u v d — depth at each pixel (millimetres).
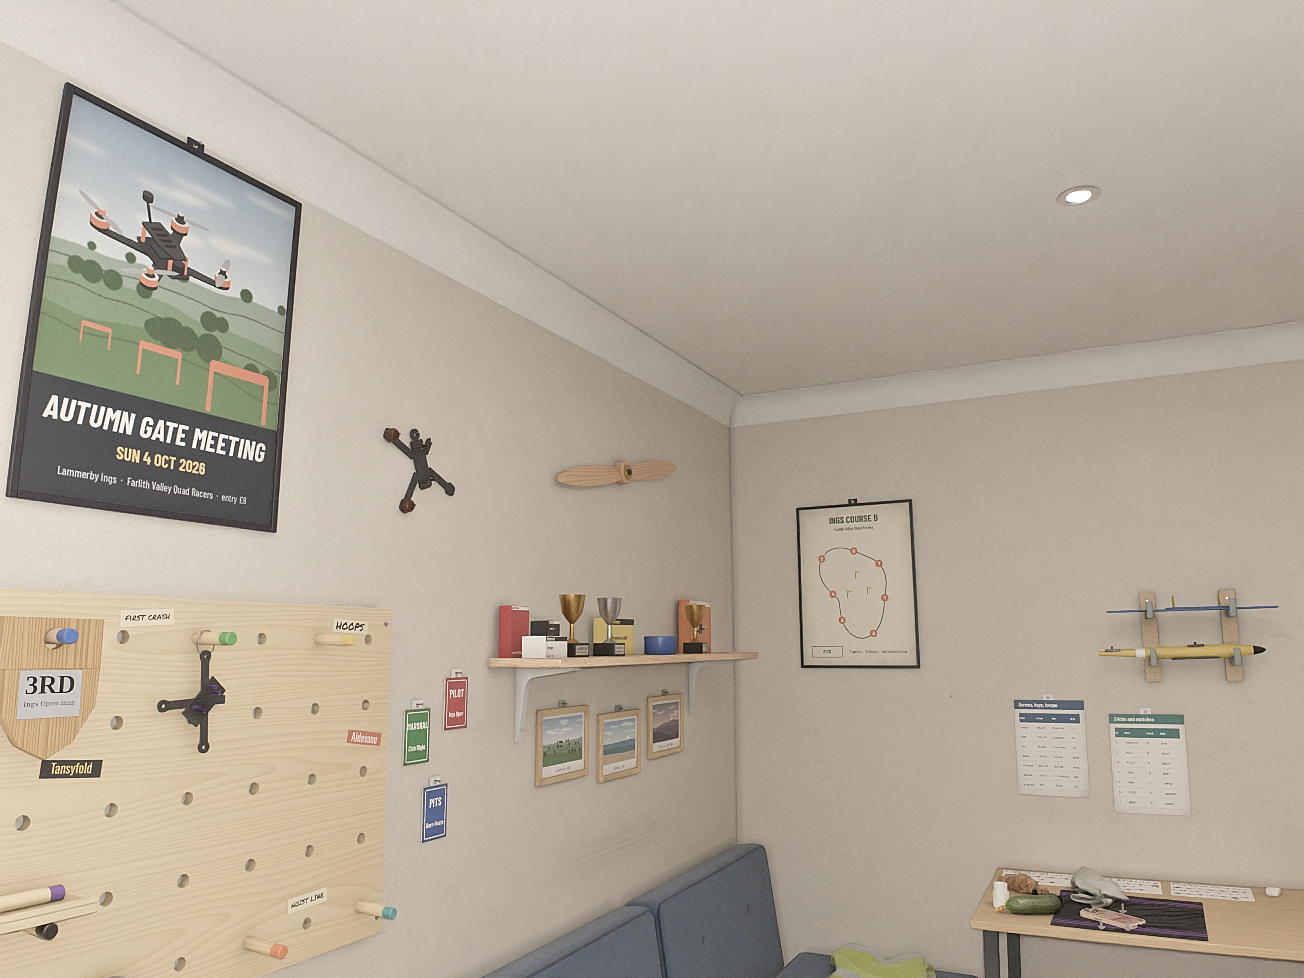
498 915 1968
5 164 1164
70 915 1049
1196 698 2582
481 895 1924
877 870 2939
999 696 2845
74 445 1223
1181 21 1279
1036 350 2813
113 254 1294
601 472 2506
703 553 3124
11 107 1175
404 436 1837
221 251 1466
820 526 3209
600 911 2342
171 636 1297
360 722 1613
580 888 2268
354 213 1747
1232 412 2647
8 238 1164
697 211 1902
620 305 2439
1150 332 2637
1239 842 2471
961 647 2924
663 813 2703
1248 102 1474
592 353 2552
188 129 1423
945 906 2821
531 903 2080
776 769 3155
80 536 1225
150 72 1343
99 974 1148
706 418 3247
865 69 1416
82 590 1221
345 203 1724
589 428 2504
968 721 2878
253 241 1526
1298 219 1895
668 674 2809
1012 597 2872
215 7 1252
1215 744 2540
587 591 2423
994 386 2991
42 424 1185
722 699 3167
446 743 1870
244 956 1350
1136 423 2773
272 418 1536
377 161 1688
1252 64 1372
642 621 2686
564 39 1344
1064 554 2817
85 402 1241
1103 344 2750
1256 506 2581
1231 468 2627
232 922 1338
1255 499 2585
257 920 1378
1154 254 2093
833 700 3098
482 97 1490
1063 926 2163
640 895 2511
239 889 1355
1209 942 1999
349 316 1725
